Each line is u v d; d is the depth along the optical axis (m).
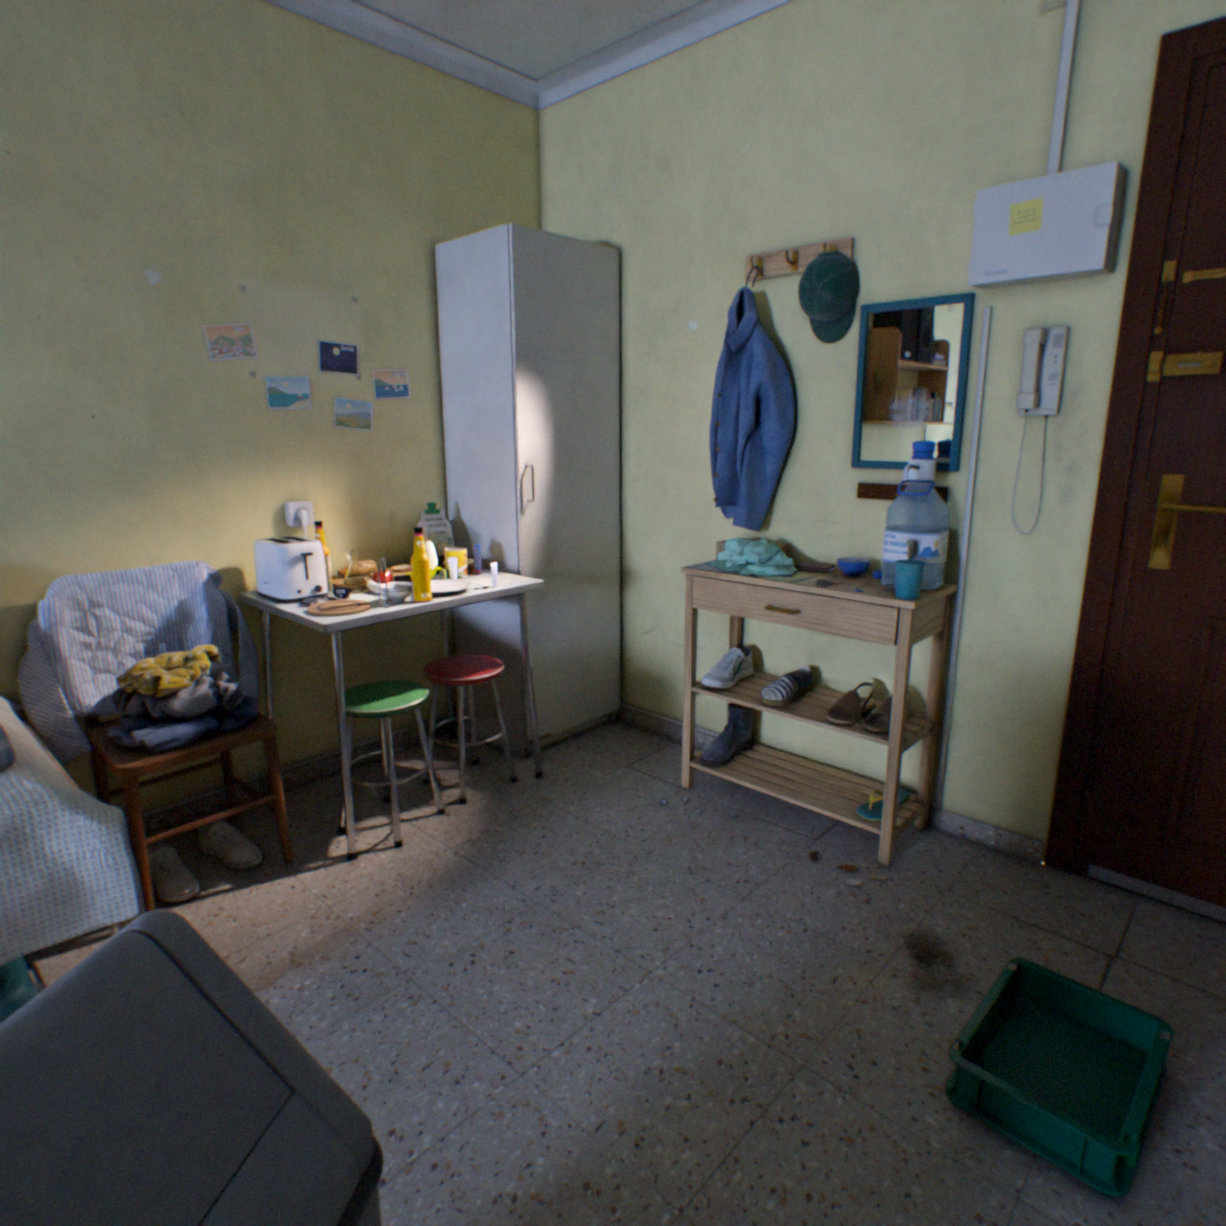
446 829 2.415
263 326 2.393
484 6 2.410
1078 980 1.730
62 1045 0.524
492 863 2.224
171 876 2.064
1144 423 1.856
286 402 2.482
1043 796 2.169
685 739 2.650
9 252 1.912
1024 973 1.643
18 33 1.862
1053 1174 1.279
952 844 2.306
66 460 2.066
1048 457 2.014
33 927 1.335
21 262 1.932
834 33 2.201
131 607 2.137
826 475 2.463
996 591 2.163
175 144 2.140
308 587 2.308
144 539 2.238
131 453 2.178
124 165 2.060
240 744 2.024
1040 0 1.853
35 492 2.026
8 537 1.998
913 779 2.435
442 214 2.796
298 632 2.637
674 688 3.076
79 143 1.981
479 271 2.630
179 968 0.622
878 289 2.244
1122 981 1.726
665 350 2.817
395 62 2.573
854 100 2.195
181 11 2.102
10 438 1.970
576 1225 1.200
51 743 2.023
